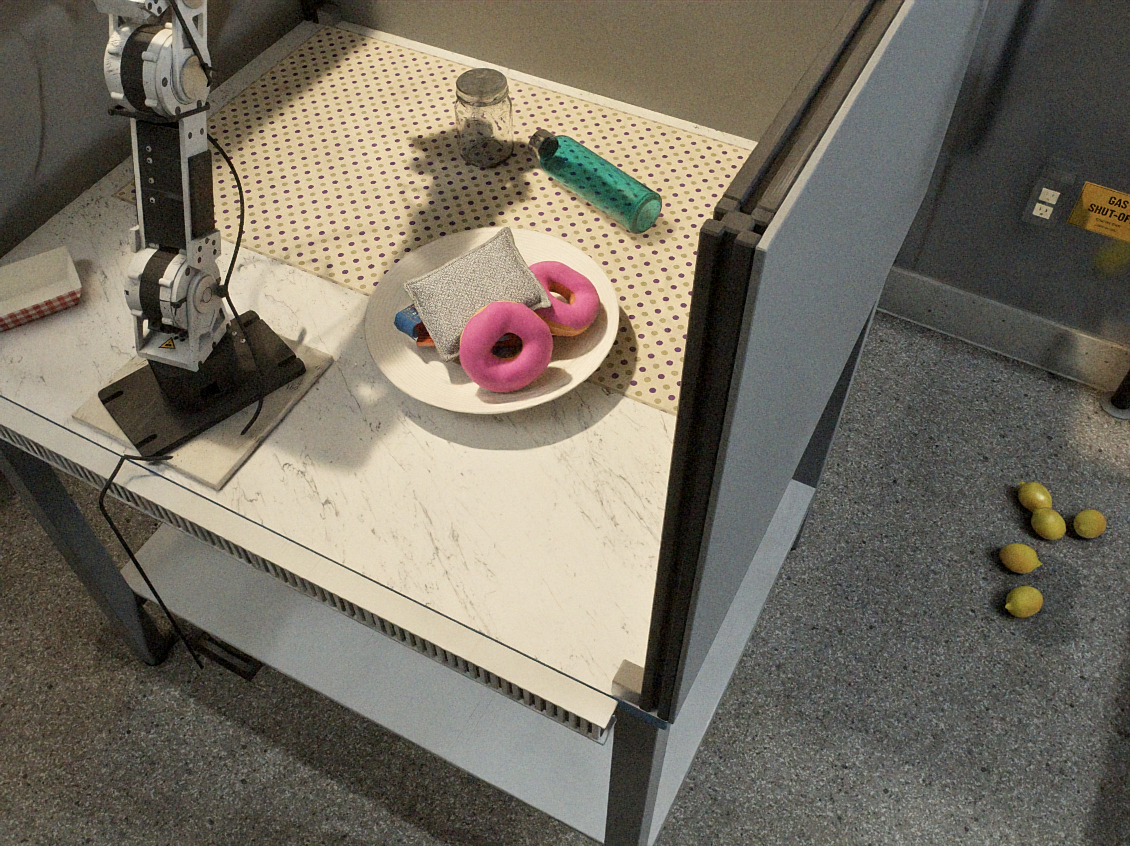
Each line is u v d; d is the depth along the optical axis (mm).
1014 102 2036
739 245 510
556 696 979
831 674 1947
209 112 1577
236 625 1755
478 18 1605
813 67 606
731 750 1855
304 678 1693
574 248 1297
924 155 1176
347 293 1322
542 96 1596
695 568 744
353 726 1886
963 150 2163
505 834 1763
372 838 1759
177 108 987
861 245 903
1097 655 1967
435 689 1681
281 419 1191
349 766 1838
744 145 1517
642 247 1374
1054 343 2373
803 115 586
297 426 1184
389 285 1266
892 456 2272
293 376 1212
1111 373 2351
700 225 1402
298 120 1560
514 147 1514
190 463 1139
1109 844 1743
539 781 1585
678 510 701
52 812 1785
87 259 1366
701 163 1488
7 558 2113
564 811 1556
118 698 1920
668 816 1604
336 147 1516
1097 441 2296
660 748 1093
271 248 1376
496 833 1764
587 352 1199
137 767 1836
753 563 1829
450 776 1827
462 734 1633
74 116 1393
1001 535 2141
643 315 1294
